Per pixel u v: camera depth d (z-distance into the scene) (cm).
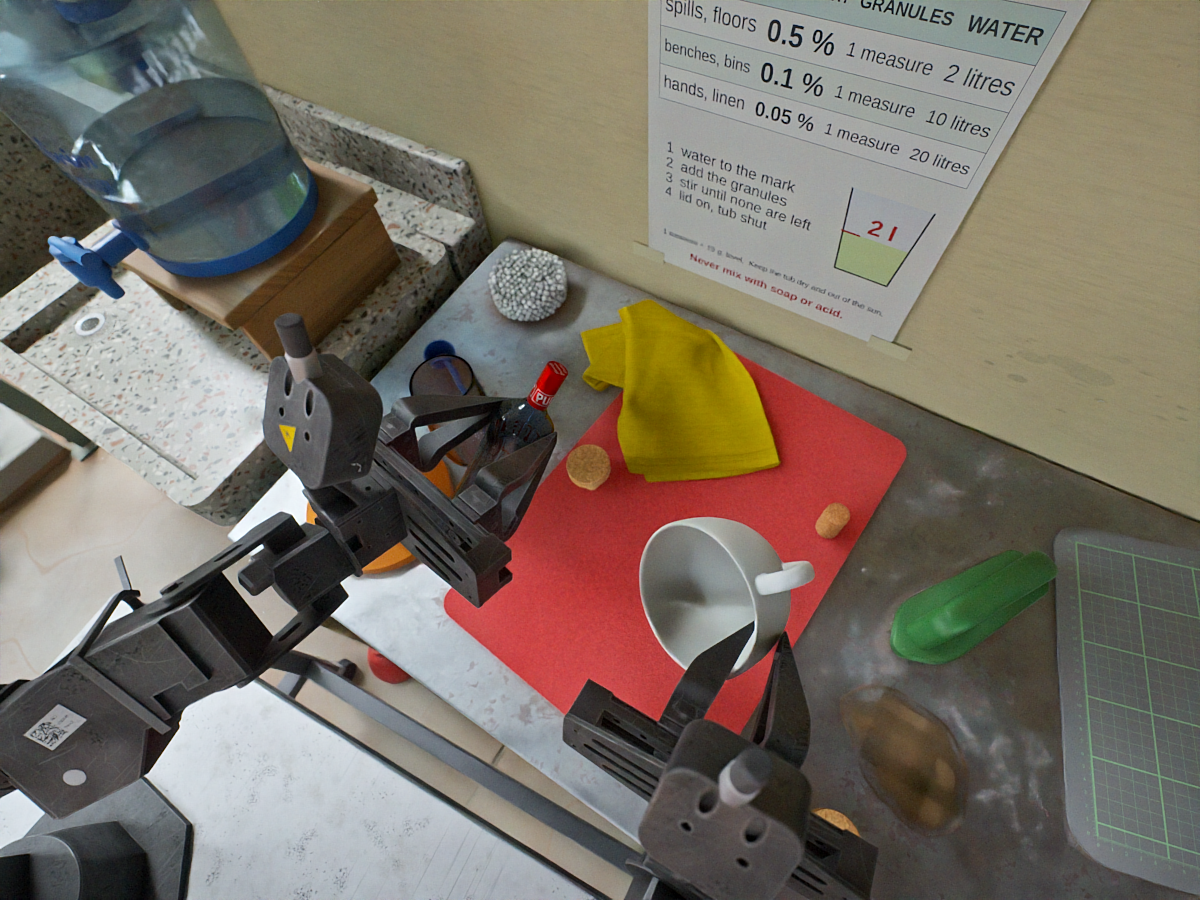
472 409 37.8
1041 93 38.8
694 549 40.4
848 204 51.9
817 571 58.1
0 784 25.7
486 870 58.6
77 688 25.0
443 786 121.0
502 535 34.8
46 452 160.7
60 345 80.1
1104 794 48.0
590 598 58.4
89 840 57.1
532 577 59.8
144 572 147.9
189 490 65.4
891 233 51.9
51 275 83.5
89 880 54.4
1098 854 46.2
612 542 61.0
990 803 48.5
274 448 25.8
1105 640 53.5
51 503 159.2
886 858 47.2
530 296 73.2
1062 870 46.2
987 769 49.6
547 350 73.8
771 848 17.7
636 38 50.9
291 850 60.5
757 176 54.7
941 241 49.9
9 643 141.5
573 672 55.2
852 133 46.9
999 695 52.2
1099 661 52.7
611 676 54.8
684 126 54.7
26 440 157.3
